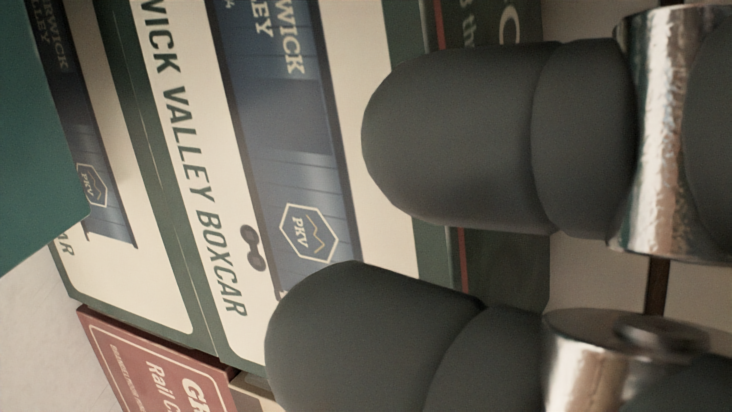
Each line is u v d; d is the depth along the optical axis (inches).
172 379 12.29
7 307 11.90
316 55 6.74
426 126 2.06
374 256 7.71
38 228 7.04
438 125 2.03
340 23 6.40
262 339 9.78
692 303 10.39
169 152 8.79
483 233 7.79
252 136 7.80
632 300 11.03
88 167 10.22
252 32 7.03
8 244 6.73
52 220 7.19
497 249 8.29
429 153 2.07
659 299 11.03
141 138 9.08
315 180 7.61
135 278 11.10
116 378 13.86
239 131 7.88
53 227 7.22
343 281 1.99
